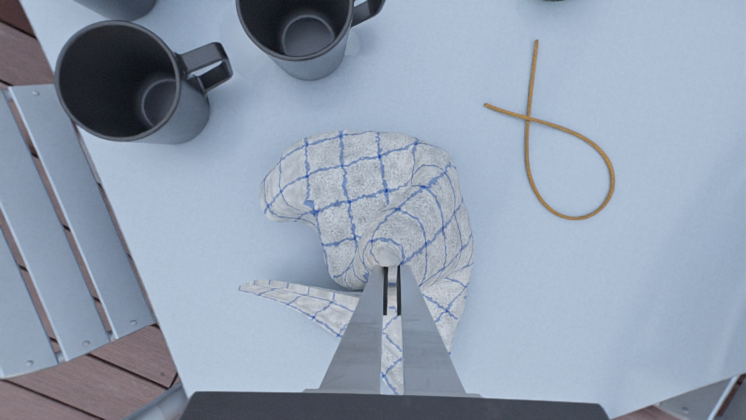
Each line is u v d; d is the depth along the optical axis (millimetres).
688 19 421
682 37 421
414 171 306
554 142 420
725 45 422
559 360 425
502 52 416
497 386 424
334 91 412
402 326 170
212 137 409
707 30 422
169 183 409
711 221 426
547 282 423
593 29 418
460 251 308
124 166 408
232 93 409
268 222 413
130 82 384
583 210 422
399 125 415
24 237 612
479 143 417
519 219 420
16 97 638
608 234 423
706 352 429
